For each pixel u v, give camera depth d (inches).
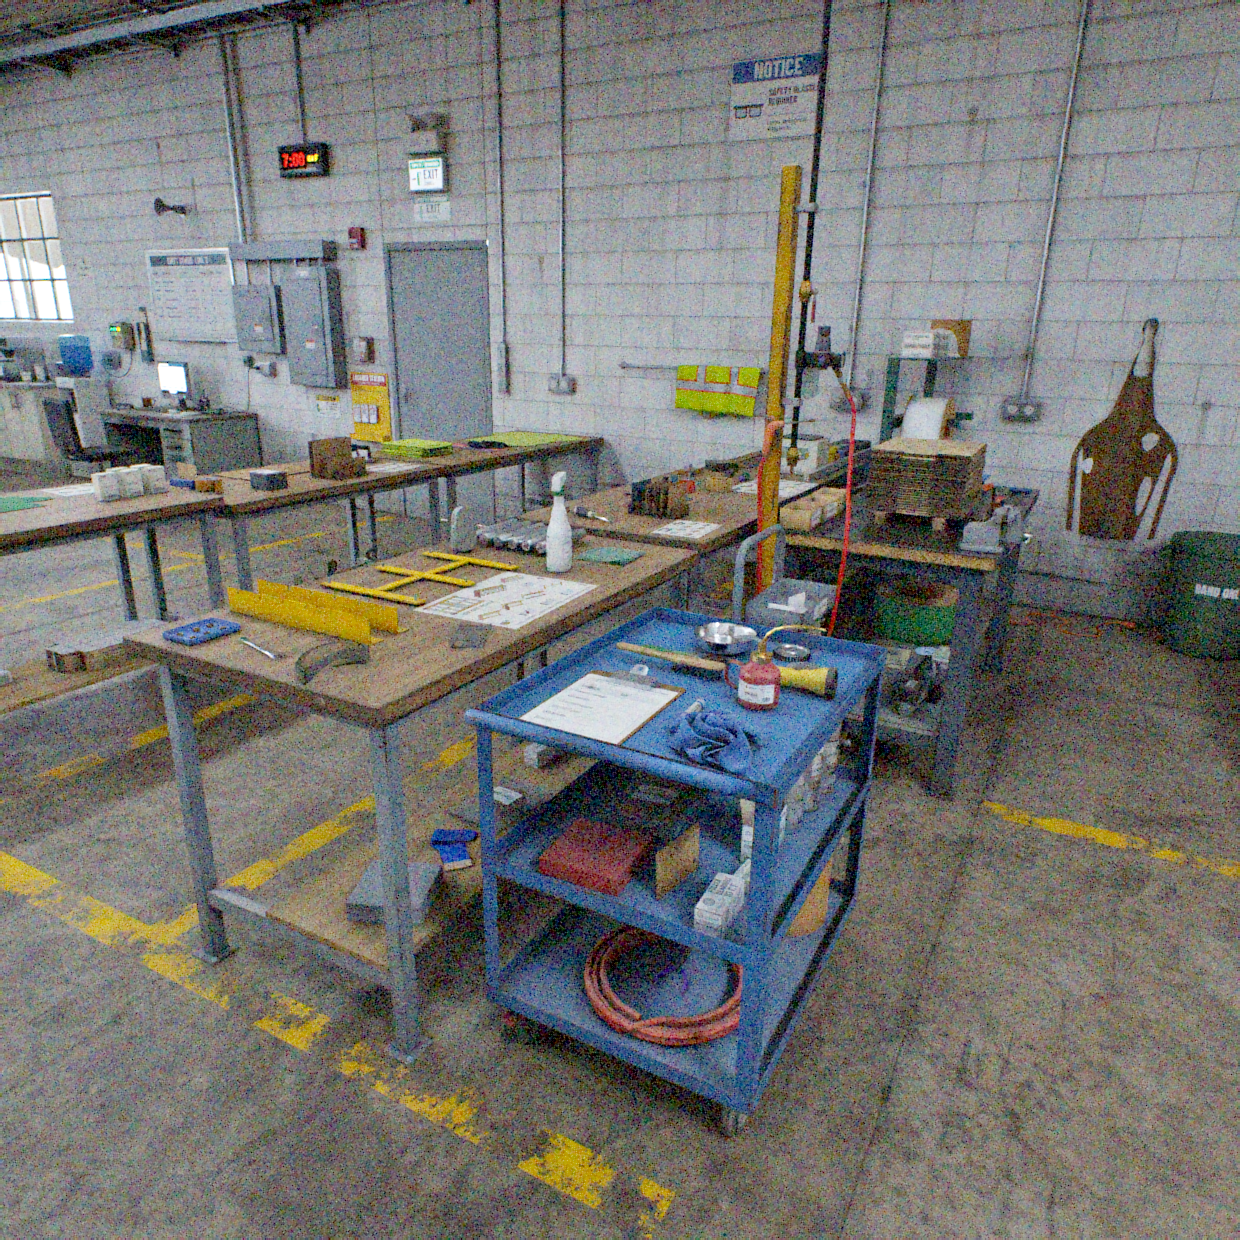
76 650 134.29
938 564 112.53
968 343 189.82
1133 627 191.77
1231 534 181.43
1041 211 184.70
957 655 114.25
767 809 55.92
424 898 79.80
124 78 300.39
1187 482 185.40
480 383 264.75
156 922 92.07
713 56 207.48
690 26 208.11
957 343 188.31
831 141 200.30
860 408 211.37
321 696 65.76
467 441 231.73
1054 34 175.56
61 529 121.34
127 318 333.56
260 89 273.93
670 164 219.25
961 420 203.20
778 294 106.07
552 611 85.65
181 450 296.69
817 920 83.24
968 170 189.00
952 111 187.46
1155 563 192.30
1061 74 176.77
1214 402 179.42
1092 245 182.06
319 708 66.25
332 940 77.05
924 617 151.96
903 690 124.00
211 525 143.17
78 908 93.98
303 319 282.99
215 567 145.15
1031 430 196.83
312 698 66.33
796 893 67.94
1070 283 185.72
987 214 189.53
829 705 70.77
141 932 90.50
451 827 94.87
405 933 72.33
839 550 116.31
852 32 192.38
